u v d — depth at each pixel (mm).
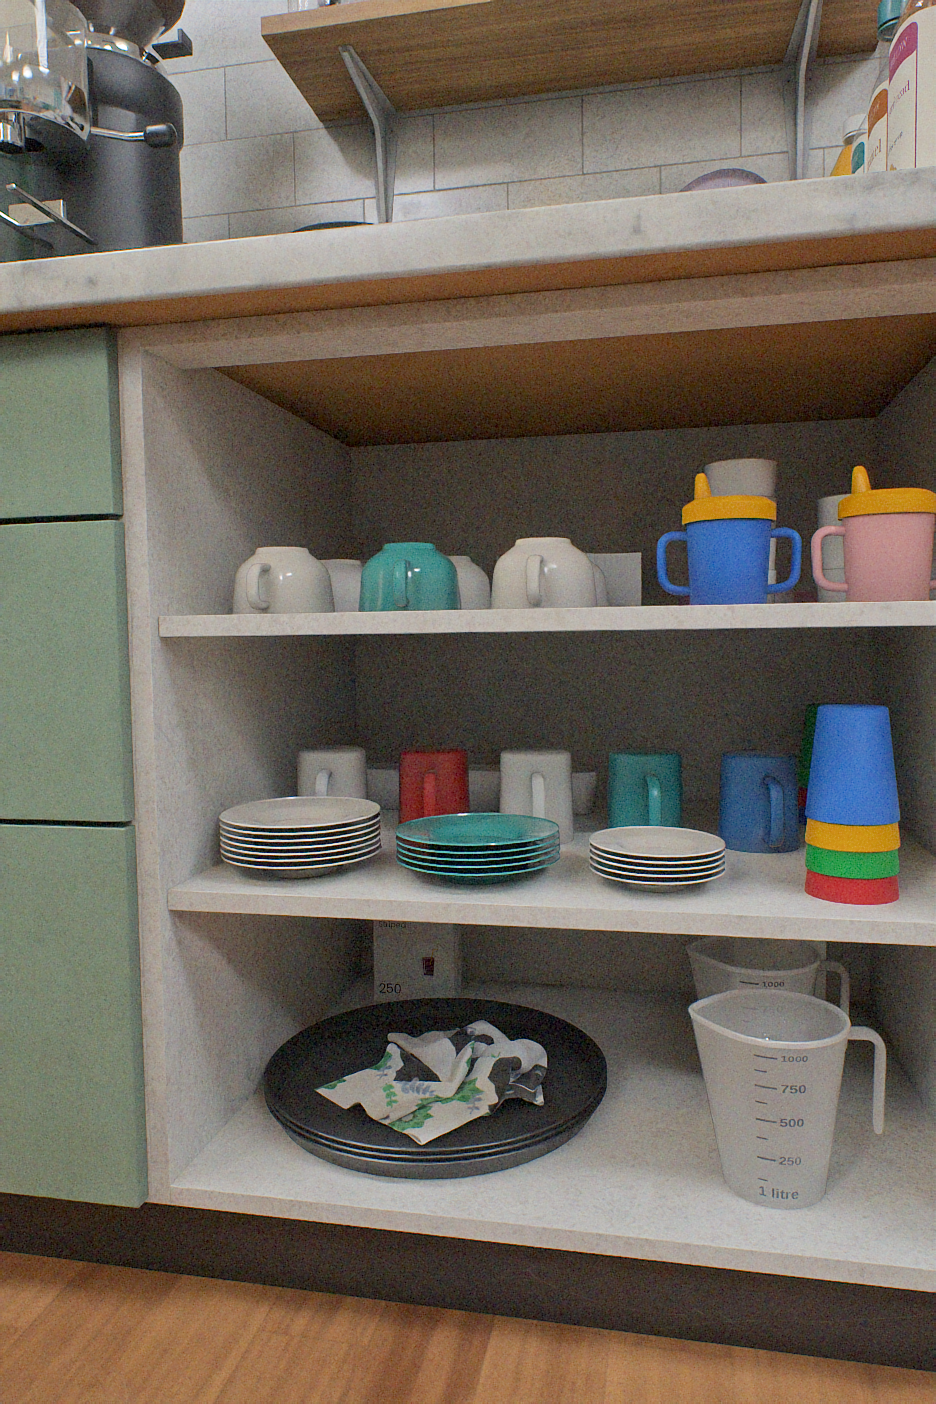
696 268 702
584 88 1266
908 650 1042
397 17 1114
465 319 757
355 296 750
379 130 1293
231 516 981
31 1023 856
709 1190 839
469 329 778
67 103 974
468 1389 774
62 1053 851
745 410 1158
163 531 850
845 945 1254
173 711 866
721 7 1105
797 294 708
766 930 752
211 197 1379
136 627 831
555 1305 845
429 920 807
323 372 964
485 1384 778
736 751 1008
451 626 787
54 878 842
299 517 1160
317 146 1343
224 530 966
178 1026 874
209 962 933
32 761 839
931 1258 744
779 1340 808
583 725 1305
